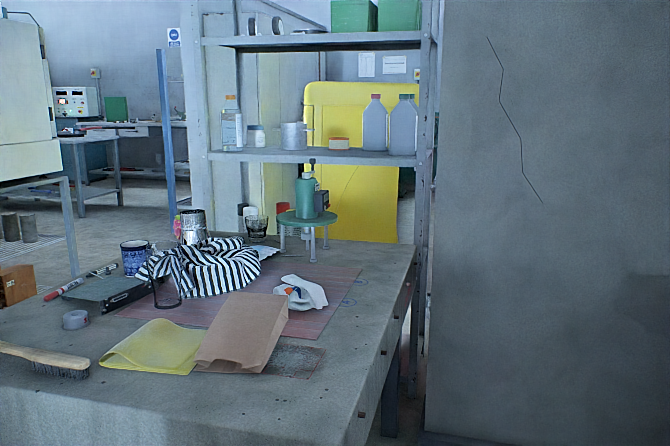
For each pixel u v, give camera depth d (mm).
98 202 6111
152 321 1114
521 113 1506
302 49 2296
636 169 1464
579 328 1611
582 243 1549
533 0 1430
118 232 4756
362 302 1286
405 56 6446
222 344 993
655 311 1542
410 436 1897
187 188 7048
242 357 967
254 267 1350
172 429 834
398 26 1880
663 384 1586
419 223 1946
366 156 1980
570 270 1576
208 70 3748
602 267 1550
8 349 973
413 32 1795
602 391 1639
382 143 2163
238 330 1029
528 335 1657
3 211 5629
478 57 1500
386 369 1207
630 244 1515
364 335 1108
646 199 1476
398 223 5096
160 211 5630
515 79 1489
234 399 873
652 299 1536
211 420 816
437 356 1754
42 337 1098
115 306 1239
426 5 1761
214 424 811
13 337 1098
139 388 906
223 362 991
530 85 1483
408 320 2882
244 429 798
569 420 1689
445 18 1498
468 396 1760
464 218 1620
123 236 4619
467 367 1736
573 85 1455
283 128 2214
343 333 1117
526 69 1475
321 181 3086
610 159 1475
